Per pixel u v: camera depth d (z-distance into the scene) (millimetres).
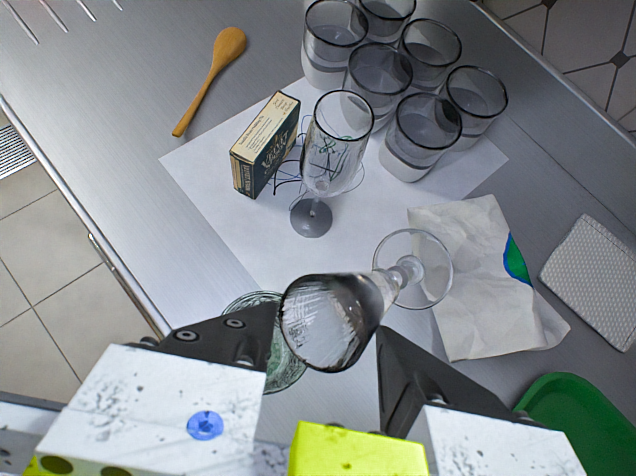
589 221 591
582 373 514
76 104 549
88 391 94
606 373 518
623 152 548
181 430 90
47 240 1359
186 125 548
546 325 517
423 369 141
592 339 533
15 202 1390
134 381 99
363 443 86
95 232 490
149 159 535
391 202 563
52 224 1381
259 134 468
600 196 610
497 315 488
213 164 545
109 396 94
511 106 638
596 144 570
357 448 84
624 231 603
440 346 500
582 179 617
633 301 553
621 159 555
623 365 526
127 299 1328
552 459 107
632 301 552
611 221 606
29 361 1223
